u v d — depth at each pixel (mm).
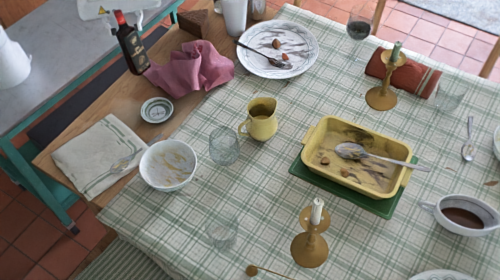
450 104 1390
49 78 1563
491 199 1218
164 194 1258
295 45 1547
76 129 1395
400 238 1167
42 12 1749
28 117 1498
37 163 1333
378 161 1282
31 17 1736
